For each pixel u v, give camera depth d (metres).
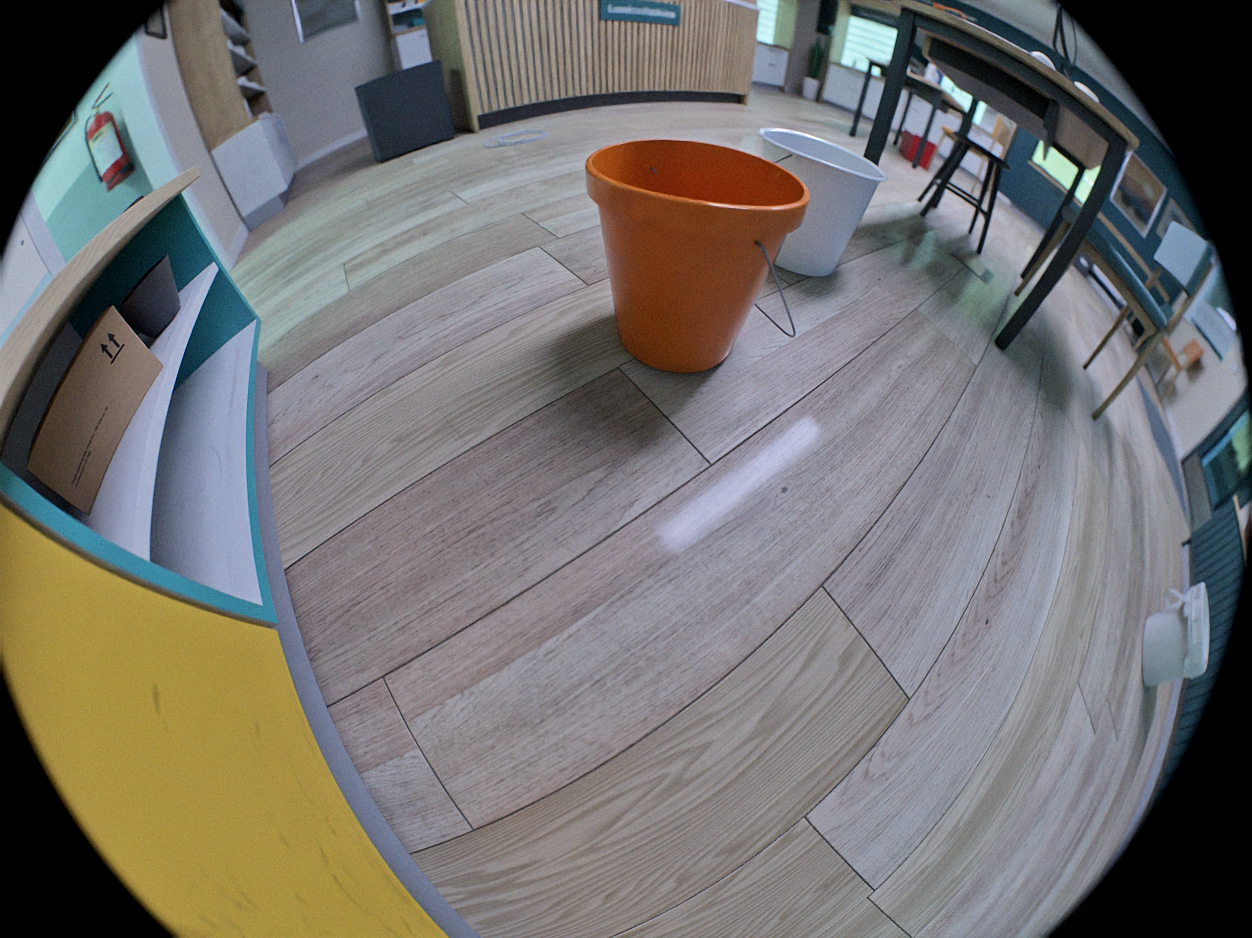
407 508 0.442
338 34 1.131
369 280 0.710
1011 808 0.176
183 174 0.183
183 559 0.274
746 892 0.217
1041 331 0.717
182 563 0.271
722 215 0.287
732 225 0.295
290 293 0.735
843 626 0.365
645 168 0.429
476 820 0.269
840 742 0.300
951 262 0.835
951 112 1.889
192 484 0.326
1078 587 0.328
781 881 0.219
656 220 0.308
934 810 0.225
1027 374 0.591
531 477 0.462
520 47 1.105
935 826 0.211
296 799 0.147
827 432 0.492
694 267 0.356
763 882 0.221
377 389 0.541
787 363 0.555
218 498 0.317
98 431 0.140
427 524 0.432
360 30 1.221
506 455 0.478
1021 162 1.653
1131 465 0.449
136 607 0.106
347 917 0.084
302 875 0.090
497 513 0.440
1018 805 0.173
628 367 0.547
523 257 0.706
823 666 0.345
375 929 0.091
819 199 0.520
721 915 0.202
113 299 0.212
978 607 0.353
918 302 0.678
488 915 0.201
